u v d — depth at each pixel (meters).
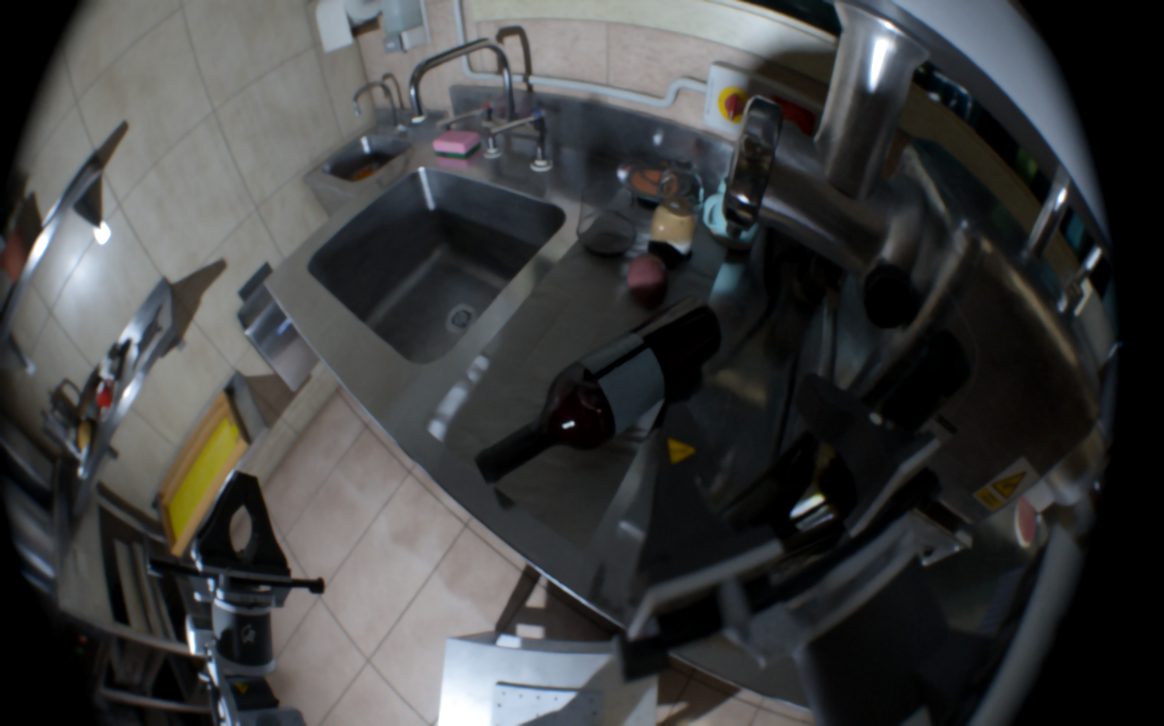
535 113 0.658
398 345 0.821
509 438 0.346
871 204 0.182
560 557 0.333
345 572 1.065
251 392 1.018
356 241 0.747
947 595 0.199
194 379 0.828
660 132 0.632
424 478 1.281
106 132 0.254
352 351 0.494
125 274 0.479
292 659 0.833
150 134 0.411
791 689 0.218
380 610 0.996
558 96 0.709
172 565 0.119
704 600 0.084
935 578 0.222
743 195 0.235
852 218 0.194
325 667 0.843
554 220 0.687
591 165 0.742
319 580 0.247
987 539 0.205
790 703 0.209
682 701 0.791
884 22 0.092
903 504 0.088
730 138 0.568
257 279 0.979
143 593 0.406
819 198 0.206
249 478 0.203
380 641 0.931
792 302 0.500
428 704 0.816
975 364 0.117
